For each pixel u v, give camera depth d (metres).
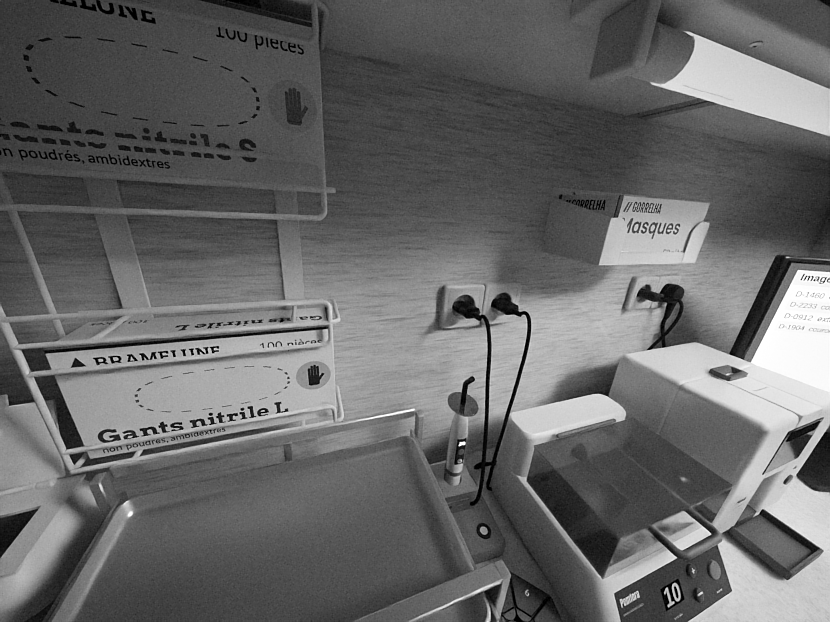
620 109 0.431
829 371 0.569
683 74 0.194
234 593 0.223
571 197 0.438
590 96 0.390
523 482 0.444
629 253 0.407
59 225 0.282
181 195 0.305
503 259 0.470
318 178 0.279
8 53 0.193
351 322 0.418
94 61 0.207
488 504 0.505
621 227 0.385
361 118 0.337
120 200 0.289
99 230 0.291
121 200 0.289
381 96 0.336
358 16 0.248
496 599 0.215
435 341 0.479
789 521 0.507
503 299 0.490
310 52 0.245
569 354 0.606
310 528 0.269
